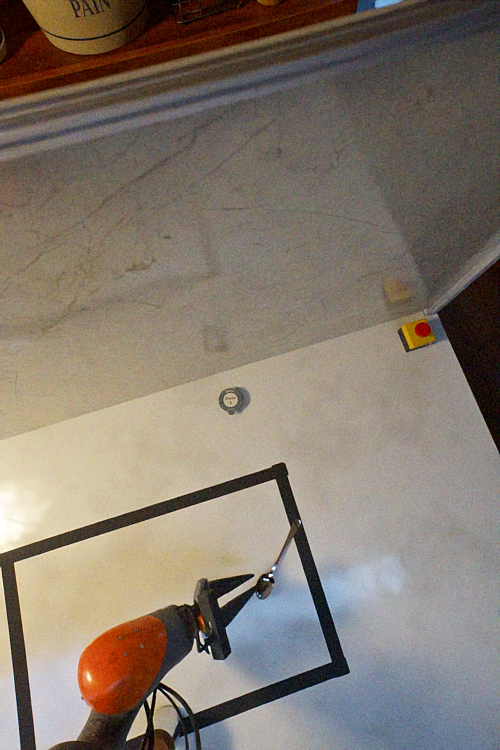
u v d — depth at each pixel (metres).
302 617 0.946
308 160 0.398
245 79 0.275
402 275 0.799
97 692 0.631
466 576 0.968
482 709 0.906
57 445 1.038
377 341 1.105
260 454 1.034
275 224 0.488
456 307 2.017
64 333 0.586
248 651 0.930
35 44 0.801
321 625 0.942
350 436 1.045
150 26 0.814
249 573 0.968
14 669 0.921
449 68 0.346
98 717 0.693
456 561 0.975
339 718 0.900
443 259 0.784
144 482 1.017
